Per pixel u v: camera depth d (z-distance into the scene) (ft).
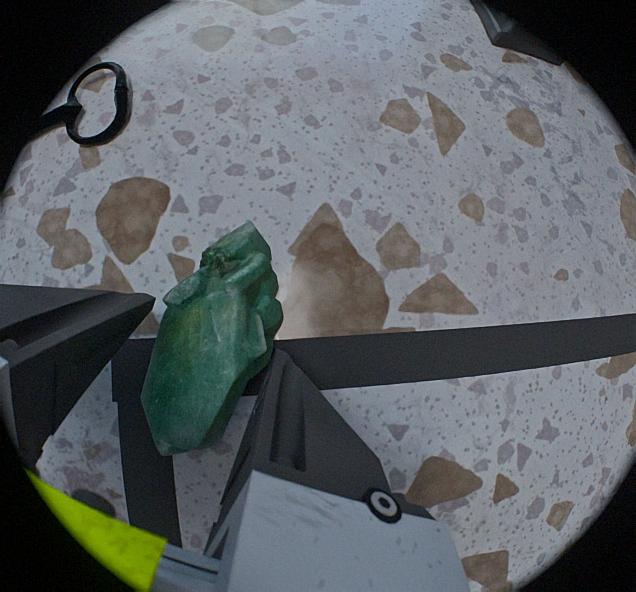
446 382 0.423
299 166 0.436
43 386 0.182
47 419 0.199
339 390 0.406
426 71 0.482
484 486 0.412
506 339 0.439
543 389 0.438
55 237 0.386
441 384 0.422
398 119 0.463
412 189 0.451
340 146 0.446
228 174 0.423
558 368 0.445
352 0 0.488
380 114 0.461
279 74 0.451
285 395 0.287
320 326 0.413
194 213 0.411
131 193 0.405
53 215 0.389
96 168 0.403
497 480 0.415
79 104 0.391
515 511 0.412
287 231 0.423
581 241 0.477
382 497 0.184
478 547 0.400
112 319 0.249
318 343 0.409
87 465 0.357
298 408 0.270
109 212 0.398
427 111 0.471
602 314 0.467
